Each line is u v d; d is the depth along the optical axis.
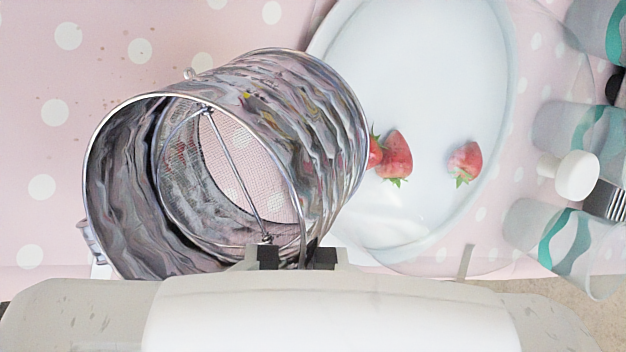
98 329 0.208
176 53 0.425
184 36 0.424
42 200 0.402
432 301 0.109
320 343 0.103
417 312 0.107
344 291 0.110
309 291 0.109
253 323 0.104
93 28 0.388
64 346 0.200
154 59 0.417
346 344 0.103
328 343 0.103
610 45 0.625
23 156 0.387
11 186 0.388
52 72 0.382
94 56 0.393
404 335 0.104
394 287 0.112
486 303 0.112
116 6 0.392
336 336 0.103
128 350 0.204
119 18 0.395
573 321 0.224
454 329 0.106
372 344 0.104
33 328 0.206
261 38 0.459
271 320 0.104
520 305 0.235
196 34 0.429
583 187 0.441
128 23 0.399
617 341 1.045
